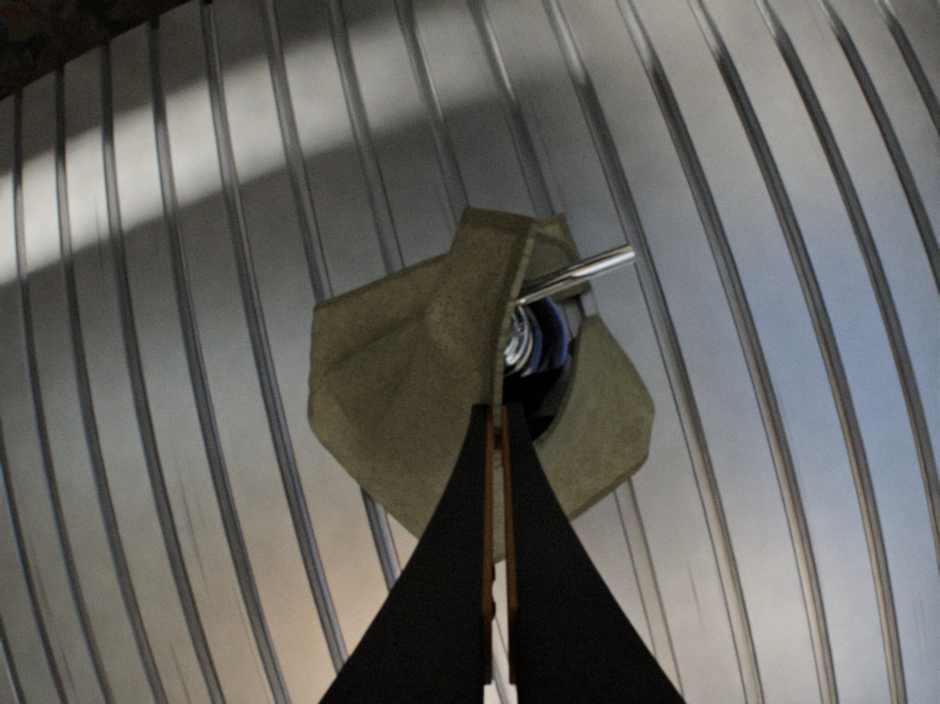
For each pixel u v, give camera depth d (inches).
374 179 15.47
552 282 6.71
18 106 16.98
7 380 15.79
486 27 15.53
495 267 5.89
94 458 15.36
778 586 13.07
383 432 10.94
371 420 11.87
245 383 14.88
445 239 14.63
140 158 15.85
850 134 13.75
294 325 14.86
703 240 13.96
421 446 9.00
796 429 13.35
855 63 14.15
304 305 14.88
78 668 14.78
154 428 15.06
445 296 6.52
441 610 3.22
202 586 14.56
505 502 4.45
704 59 14.33
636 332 13.95
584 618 3.12
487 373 5.96
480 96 14.86
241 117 15.57
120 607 14.77
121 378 15.30
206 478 14.78
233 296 15.12
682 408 14.15
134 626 14.79
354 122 15.38
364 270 14.78
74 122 16.30
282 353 14.83
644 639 13.31
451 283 6.45
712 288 13.84
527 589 3.40
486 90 14.86
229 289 15.15
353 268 14.82
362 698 2.59
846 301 13.45
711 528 13.83
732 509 13.36
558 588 3.39
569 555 3.70
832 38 14.00
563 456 11.43
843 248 13.56
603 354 12.63
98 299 15.60
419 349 8.85
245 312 15.05
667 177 14.18
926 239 13.64
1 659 15.11
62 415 15.44
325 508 14.39
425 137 14.92
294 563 14.35
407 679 2.72
